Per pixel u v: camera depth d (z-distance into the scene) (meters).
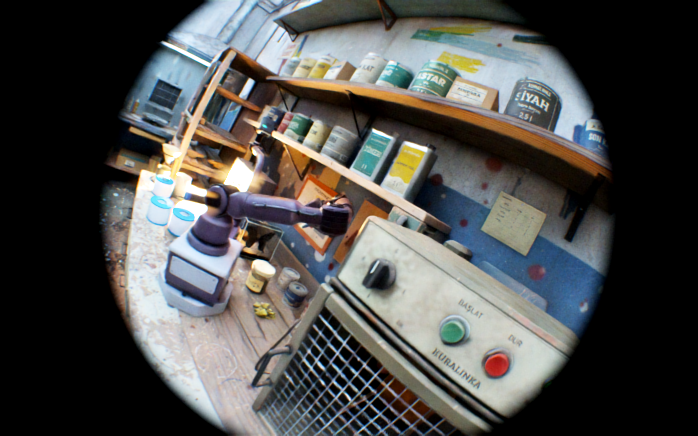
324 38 1.534
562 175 0.500
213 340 0.510
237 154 1.752
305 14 1.468
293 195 1.260
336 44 1.408
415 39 1.009
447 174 0.792
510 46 0.709
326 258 1.027
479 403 0.189
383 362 0.250
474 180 0.731
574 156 0.387
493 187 0.689
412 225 0.575
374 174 0.808
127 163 2.089
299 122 1.062
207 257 0.551
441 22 0.936
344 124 1.152
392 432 0.372
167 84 2.307
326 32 1.548
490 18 0.760
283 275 0.924
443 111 0.634
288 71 1.285
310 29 1.700
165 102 2.407
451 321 0.227
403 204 0.602
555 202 0.561
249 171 1.212
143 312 0.422
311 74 1.088
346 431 0.423
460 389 0.207
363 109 1.058
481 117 0.533
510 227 0.629
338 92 0.982
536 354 0.170
